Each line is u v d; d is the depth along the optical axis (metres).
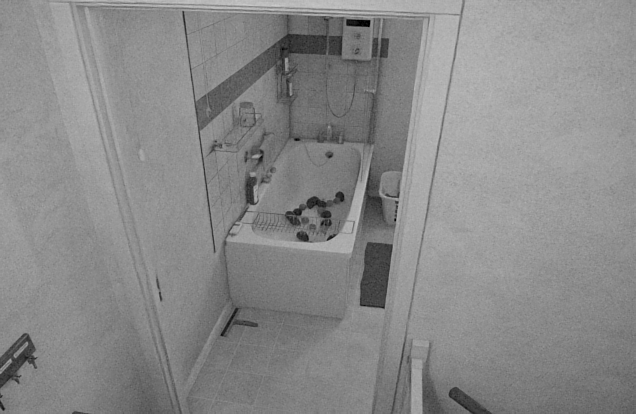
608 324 1.390
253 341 2.745
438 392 1.673
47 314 1.322
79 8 1.134
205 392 2.432
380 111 3.886
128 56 1.578
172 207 2.032
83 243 1.453
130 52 1.587
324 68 3.766
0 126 1.089
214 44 2.266
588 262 1.284
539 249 1.287
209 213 2.463
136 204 1.485
